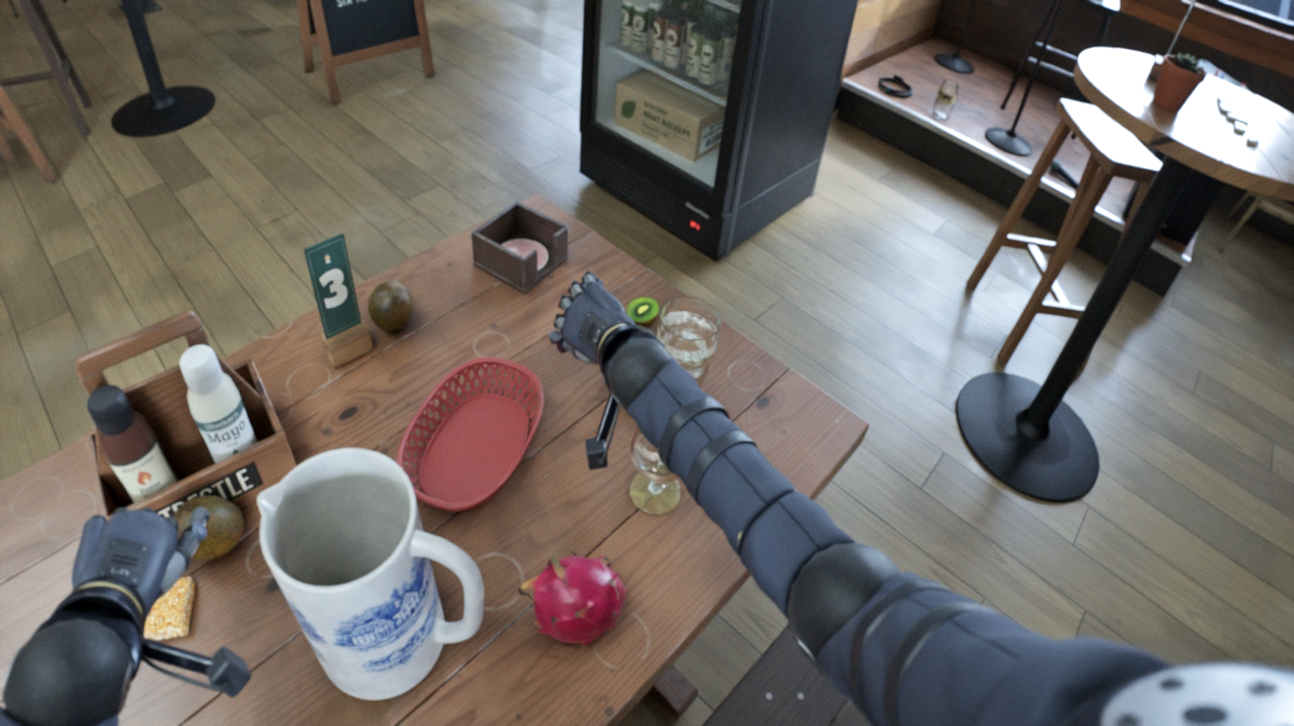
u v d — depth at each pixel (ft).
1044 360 7.996
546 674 2.495
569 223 4.473
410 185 9.212
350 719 2.287
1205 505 6.620
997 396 7.359
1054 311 7.409
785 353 7.610
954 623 1.109
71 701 1.223
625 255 4.293
